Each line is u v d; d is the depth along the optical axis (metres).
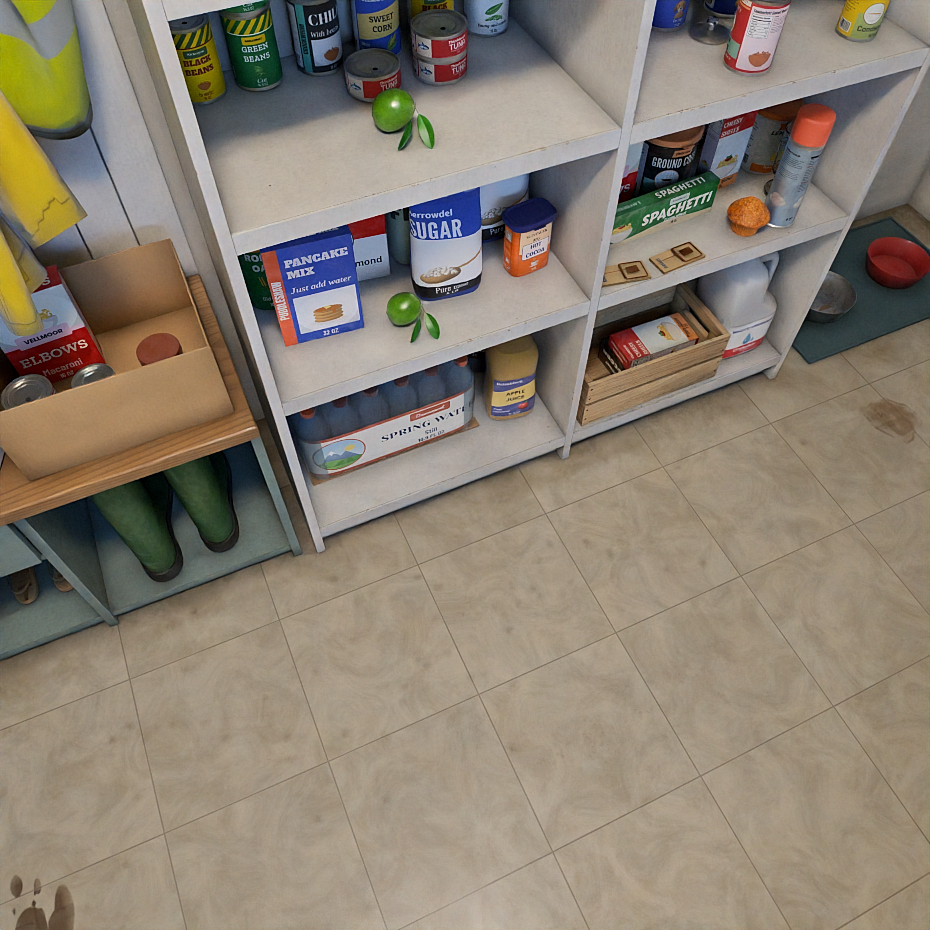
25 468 1.183
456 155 1.084
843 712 1.486
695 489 1.770
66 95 1.004
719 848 1.353
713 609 1.606
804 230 1.514
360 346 1.341
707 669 1.535
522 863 1.341
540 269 1.449
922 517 1.729
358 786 1.412
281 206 1.022
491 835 1.366
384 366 1.315
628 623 1.589
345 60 1.156
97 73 1.133
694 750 1.447
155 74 1.018
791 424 1.874
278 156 1.083
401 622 1.590
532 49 1.244
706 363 1.776
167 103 0.978
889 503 1.749
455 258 1.326
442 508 1.742
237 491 1.710
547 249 1.418
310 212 1.015
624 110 1.100
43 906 1.299
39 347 1.246
